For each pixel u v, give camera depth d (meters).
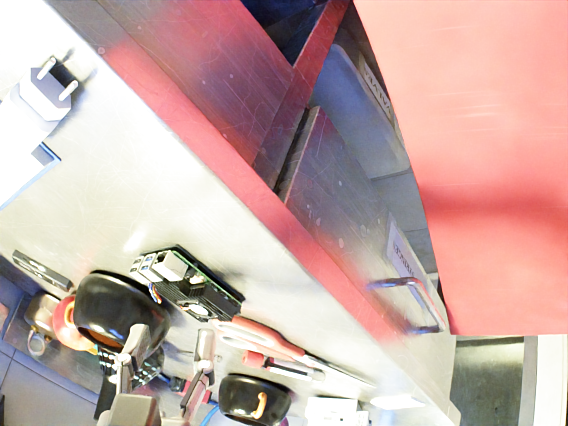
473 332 0.531
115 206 0.291
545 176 0.280
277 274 0.312
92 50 0.170
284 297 0.342
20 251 0.451
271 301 0.356
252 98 0.292
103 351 0.527
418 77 0.250
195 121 0.225
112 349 0.453
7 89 0.202
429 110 0.270
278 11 0.502
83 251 0.383
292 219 0.290
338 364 0.453
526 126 0.250
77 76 0.185
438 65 0.237
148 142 0.221
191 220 0.280
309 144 0.347
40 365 0.641
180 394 0.798
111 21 0.178
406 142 0.302
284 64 0.332
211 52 0.260
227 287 0.351
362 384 0.497
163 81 0.207
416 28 0.219
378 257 0.432
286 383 0.584
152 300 0.411
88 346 0.489
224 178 0.240
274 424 0.590
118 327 0.385
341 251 0.369
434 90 0.255
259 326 0.403
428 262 1.748
